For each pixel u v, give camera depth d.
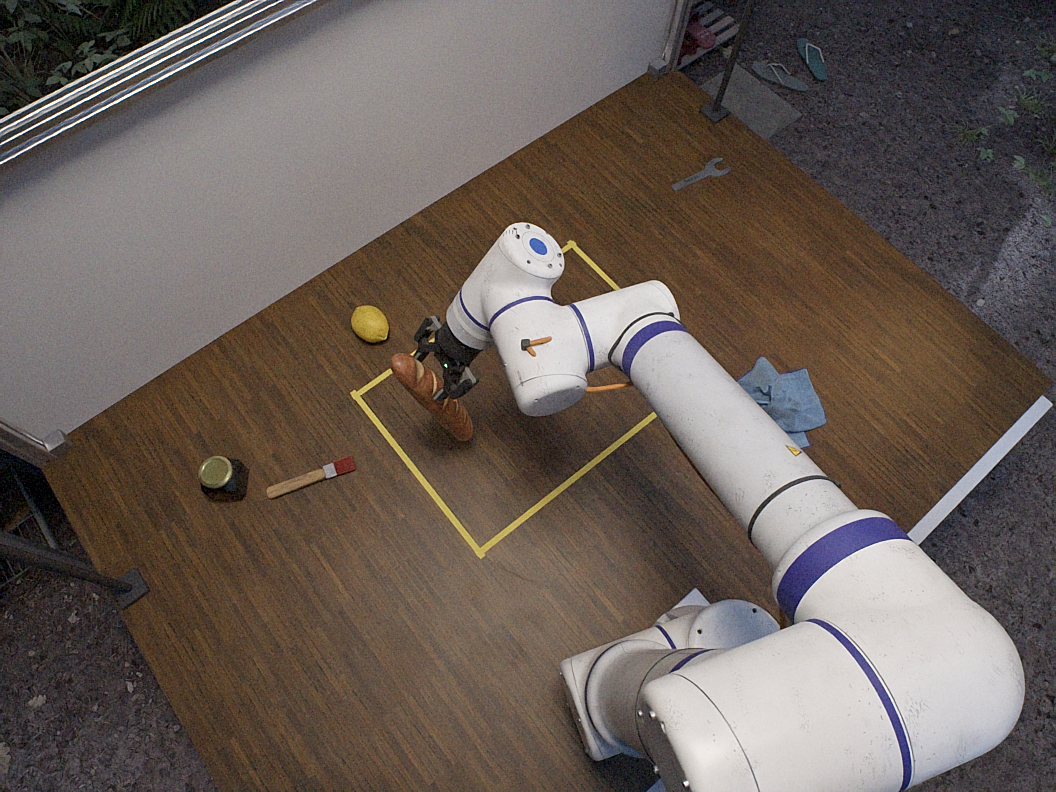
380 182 1.548
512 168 1.780
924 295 1.635
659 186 1.759
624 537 1.401
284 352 1.564
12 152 0.944
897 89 2.880
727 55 2.946
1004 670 0.478
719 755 0.454
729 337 1.585
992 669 0.475
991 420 1.507
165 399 1.516
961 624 0.493
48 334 1.255
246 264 1.463
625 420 1.502
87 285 1.233
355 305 1.614
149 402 1.513
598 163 1.788
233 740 1.247
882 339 1.586
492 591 1.357
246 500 1.427
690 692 0.492
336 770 1.229
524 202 1.736
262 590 1.354
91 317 1.293
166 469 1.452
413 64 1.352
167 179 1.181
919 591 0.521
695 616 1.080
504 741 1.250
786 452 0.676
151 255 1.280
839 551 0.565
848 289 1.640
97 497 1.427
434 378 1.191
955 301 1.629
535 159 1.792
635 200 1.741
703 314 1.609
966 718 0.467
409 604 1.346
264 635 1.321
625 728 0.762
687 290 1.635
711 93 2.855
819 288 1.640
